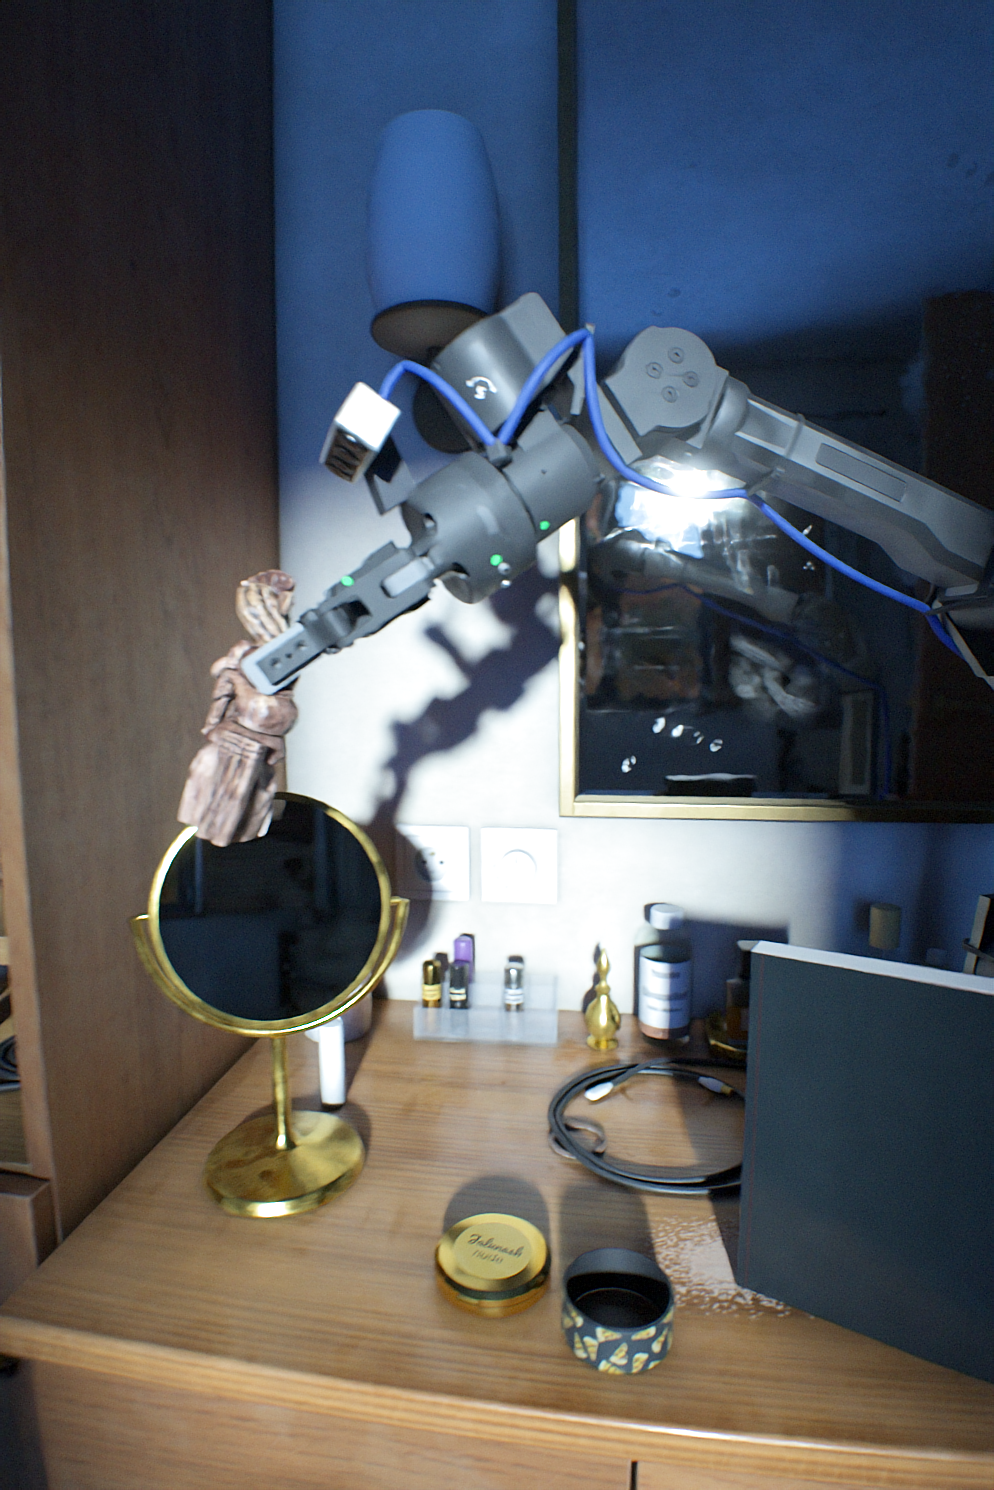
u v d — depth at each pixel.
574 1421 0.366
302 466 0.827
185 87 0.623
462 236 0.632
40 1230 0.480
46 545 0.486
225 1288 0.448
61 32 0.475
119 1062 0.564
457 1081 0.689
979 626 0.512
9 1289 0.481
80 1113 0.520
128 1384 0.431
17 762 0.465
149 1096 0.601
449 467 0.424
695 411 0.428
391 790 0.847
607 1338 0.388
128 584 0.572
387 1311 0.432
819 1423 0.357
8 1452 0.498
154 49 0.577
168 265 0.611
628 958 0.823
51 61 0.468
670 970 0.733
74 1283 0.448
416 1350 0.405
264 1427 0.418
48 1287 0.444
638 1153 0.580
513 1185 0.544
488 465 0.416
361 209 0.789
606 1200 0.527
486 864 0.829
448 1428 0.377
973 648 0.533
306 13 0.777
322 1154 0.555
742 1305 0.432
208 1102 0.653
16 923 0.476
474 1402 0.375
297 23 0.779
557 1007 0.841
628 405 0.423
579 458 0.429
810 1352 0.399
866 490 0.456
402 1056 0.735
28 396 0.466
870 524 0.479
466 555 0.411
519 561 0.434
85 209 0.509
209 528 0.688
